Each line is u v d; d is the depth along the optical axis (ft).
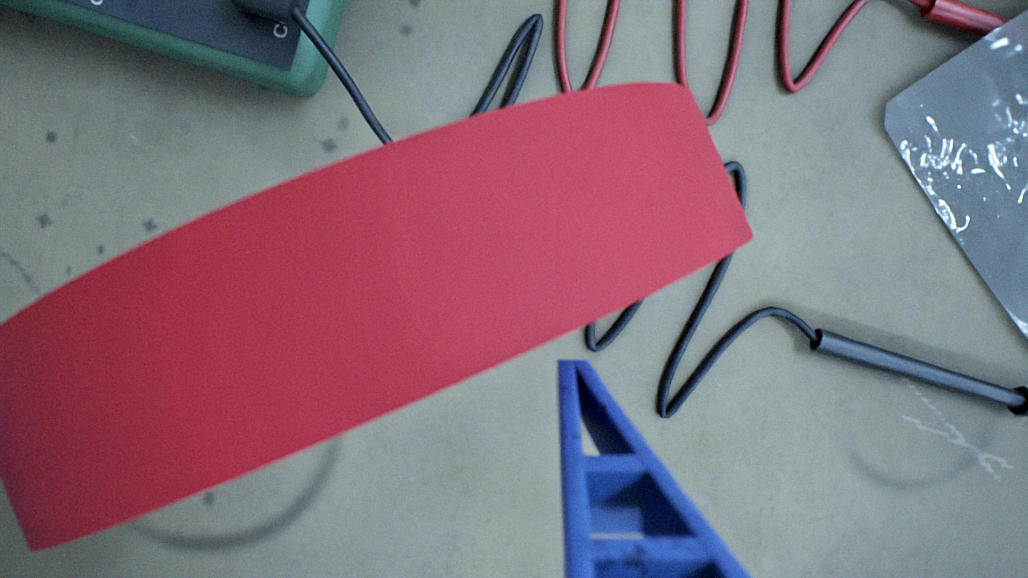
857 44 0.901
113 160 0.863
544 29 0.877
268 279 0.210
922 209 0.927
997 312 0.946
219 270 0.210
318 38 0.719
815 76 0.902
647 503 0.243
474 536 0.935
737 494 0.950
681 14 0.874
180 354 0.212
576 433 0.257
